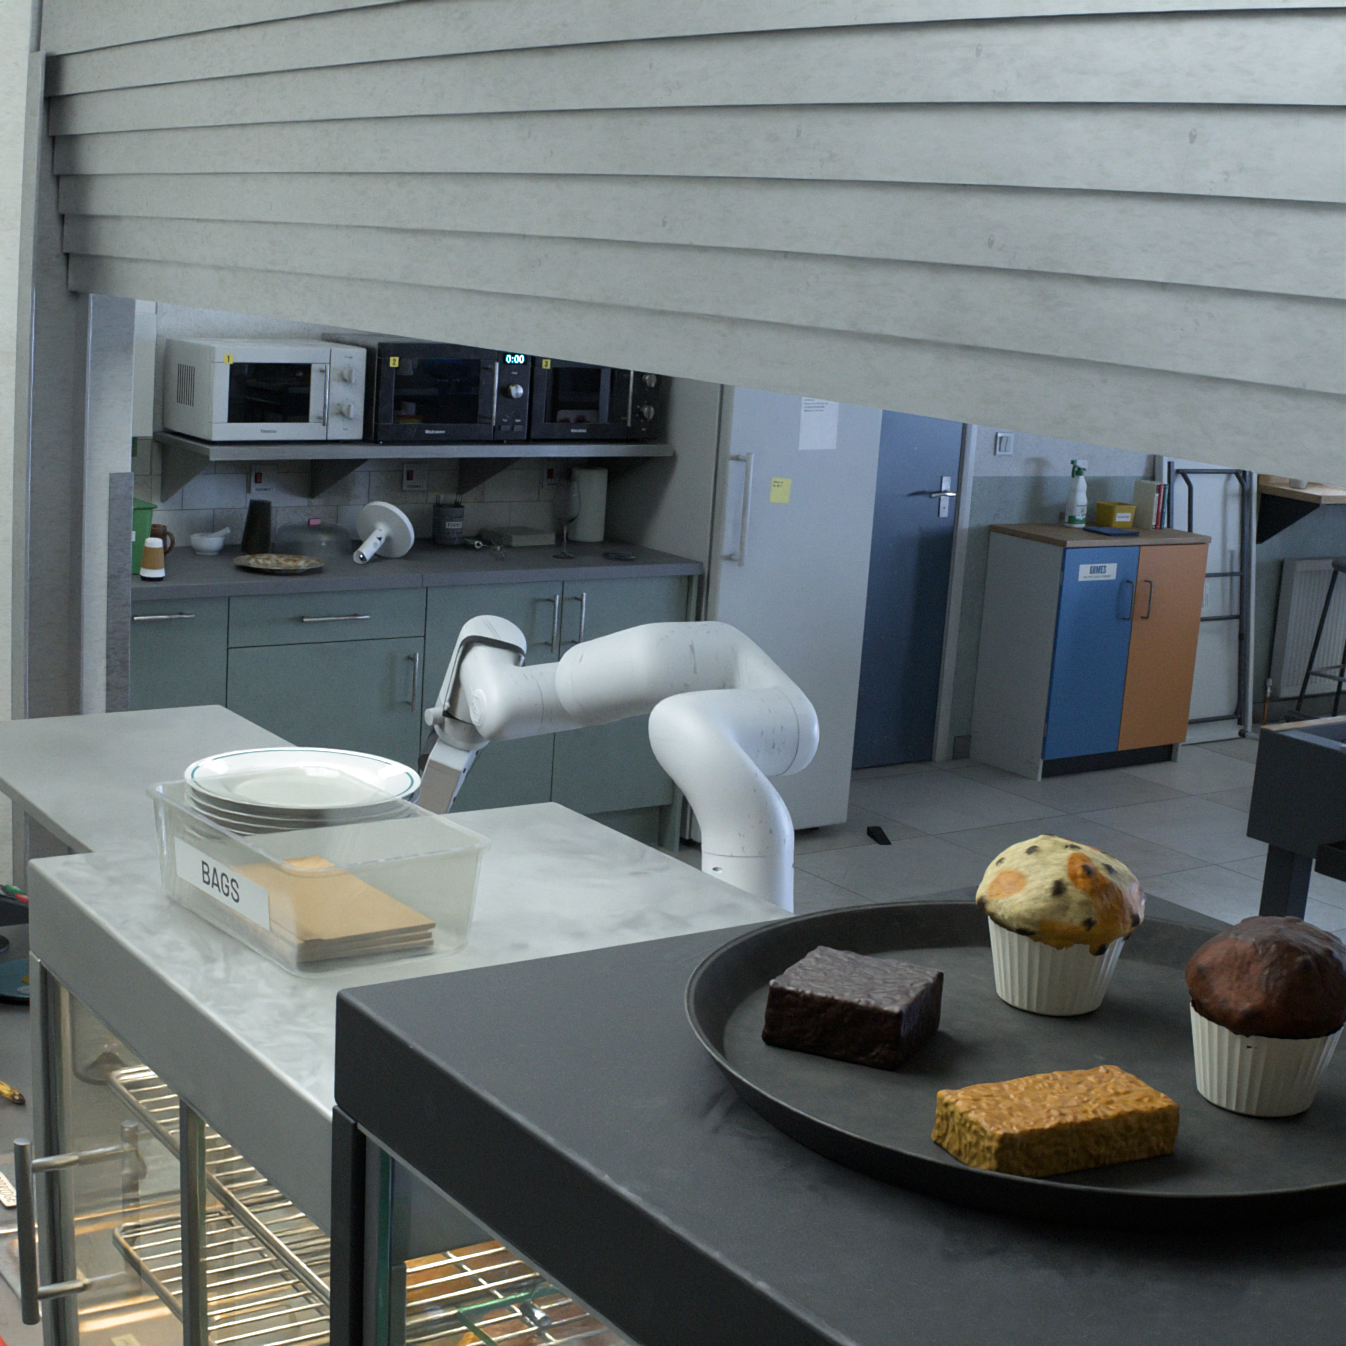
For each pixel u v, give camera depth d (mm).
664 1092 814
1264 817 4768
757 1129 785
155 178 2363
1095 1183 744
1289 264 1098
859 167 1363
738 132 1464
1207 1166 763
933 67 1285
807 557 6498
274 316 2159
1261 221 1111
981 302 1306
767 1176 744
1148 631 7891
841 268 1412
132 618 5336
